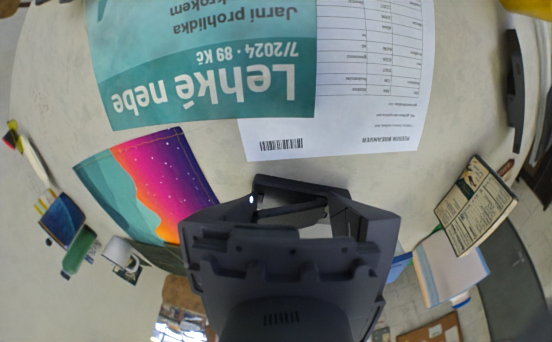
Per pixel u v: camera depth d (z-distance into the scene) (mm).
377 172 156
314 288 54
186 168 169
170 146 154
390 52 91
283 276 59
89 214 318
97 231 397
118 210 253
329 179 165
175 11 80
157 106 125
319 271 59
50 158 199
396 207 186
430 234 231
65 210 255
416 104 110
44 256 231
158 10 77
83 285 376
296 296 54
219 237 77
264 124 136
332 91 116
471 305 737
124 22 78
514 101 52
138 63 101
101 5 61
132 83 111
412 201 179
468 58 71
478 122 102
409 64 93
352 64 102
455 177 151
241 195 187
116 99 120
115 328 412
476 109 95
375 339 1109
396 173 155
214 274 58
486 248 861
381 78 104
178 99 121
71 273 251
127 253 353
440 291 149
